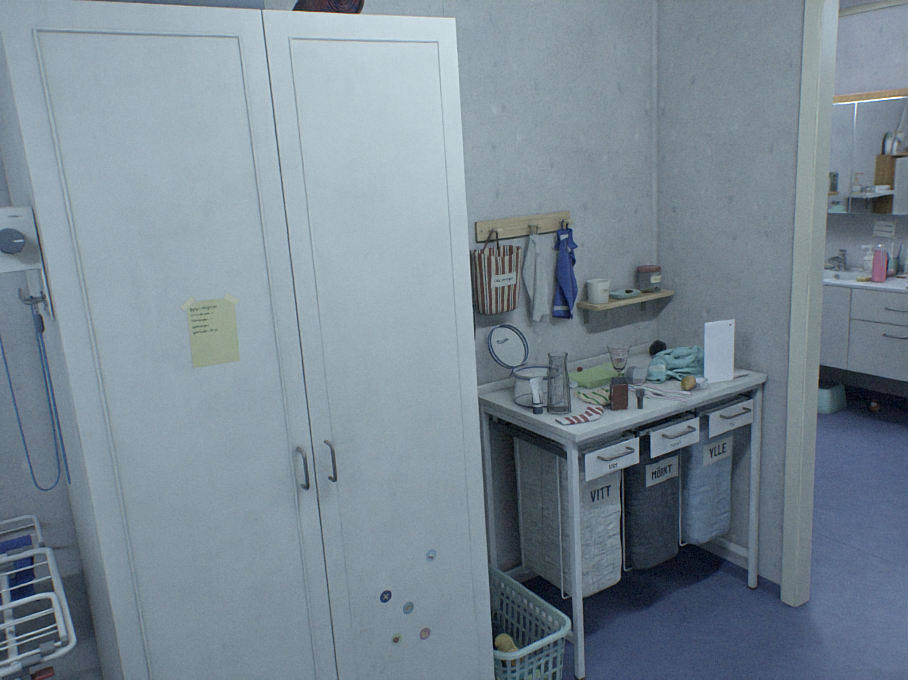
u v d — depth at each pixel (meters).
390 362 2.015
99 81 1.552
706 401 2.801
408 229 1.979
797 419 2.857
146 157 1.620
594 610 3.081
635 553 2.858
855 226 5.158
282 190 1.794
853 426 4.810
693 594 3.148
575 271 3.083
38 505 2.165
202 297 1.728
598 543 2.705
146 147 1.617
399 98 1.907
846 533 3.551
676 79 3.051
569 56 2.893
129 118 1.591
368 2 2.439
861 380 5.316
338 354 1.931
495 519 3.070
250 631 1.926
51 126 1.519
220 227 1.724
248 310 1.789
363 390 1.986
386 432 2.043
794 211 2.731
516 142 2.828
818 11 2.527
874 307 4.643
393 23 1.866
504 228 2.843
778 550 3.051
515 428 2.803
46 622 2.229
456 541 2.230
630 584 3.245
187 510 1.790
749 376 2.918
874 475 4.121
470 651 2.328
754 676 2.657
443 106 1.972
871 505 3.799
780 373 2.896
